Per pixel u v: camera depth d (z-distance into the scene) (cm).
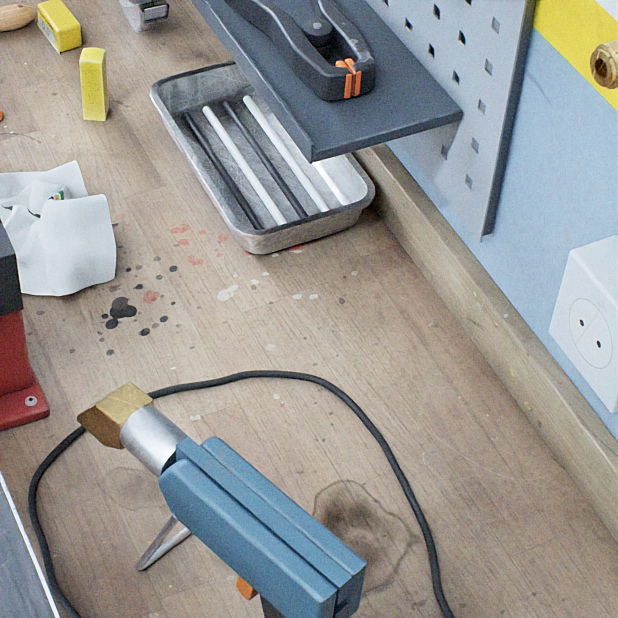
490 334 108.0
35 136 131.0
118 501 100.4
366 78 102.3
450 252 110.9
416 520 98.9
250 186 125.4
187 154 122.9
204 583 95.2
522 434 104.5
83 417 92.2
